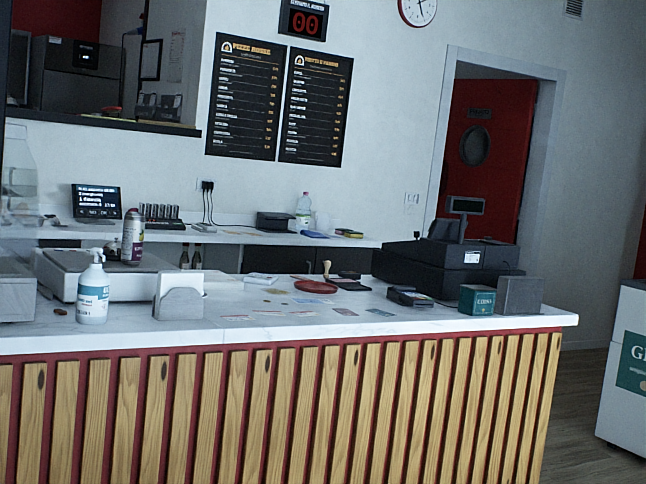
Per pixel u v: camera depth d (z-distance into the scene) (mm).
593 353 6230
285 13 4301
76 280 2045
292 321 2166
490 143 6076
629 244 6444
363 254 4352
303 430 2243
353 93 4692
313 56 4489
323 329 2171
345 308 2413
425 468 2544
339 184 4750
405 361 2414
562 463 3828
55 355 1828
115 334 1840
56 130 3784
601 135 6012
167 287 2005
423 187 5120
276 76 4380
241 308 2251
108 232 3535
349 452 2377
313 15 4398
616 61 5959
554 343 2795
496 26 5228
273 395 2178
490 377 2640
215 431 2103
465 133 6292
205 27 4109
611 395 4057
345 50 4609
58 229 3449
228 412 2094
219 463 2111
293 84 4449
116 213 3818
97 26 7598
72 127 3823
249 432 2143
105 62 6855
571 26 5623
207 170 4256
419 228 5162
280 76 4394
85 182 3904
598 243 6219
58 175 3826
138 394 1961
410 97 4934
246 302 2337
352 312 2368
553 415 4553
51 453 1846
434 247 2769
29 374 1784
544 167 5704
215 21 4134
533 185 5782
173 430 2013
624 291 4009
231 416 2102
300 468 2261
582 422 4488
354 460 2370
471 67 6578
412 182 5062
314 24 4412
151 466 1996
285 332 2103
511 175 5901
